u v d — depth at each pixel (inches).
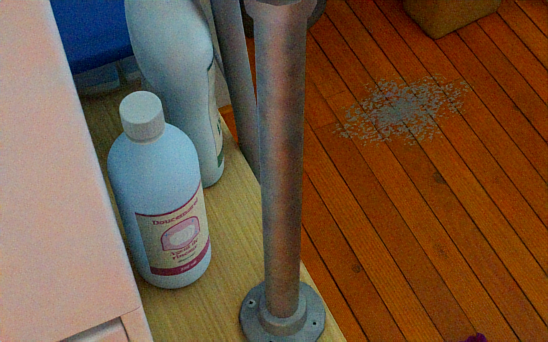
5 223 11.91
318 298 23.91
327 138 58.15
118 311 15.23
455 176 56.20
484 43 63.19
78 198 12.21
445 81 61.03
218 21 21.96
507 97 60.12
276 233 19.23
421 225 54.03
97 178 12.08
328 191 55.62
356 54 62.64
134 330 16.39
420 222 54.16
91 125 27.86
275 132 16.17
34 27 9.48
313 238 53.57
